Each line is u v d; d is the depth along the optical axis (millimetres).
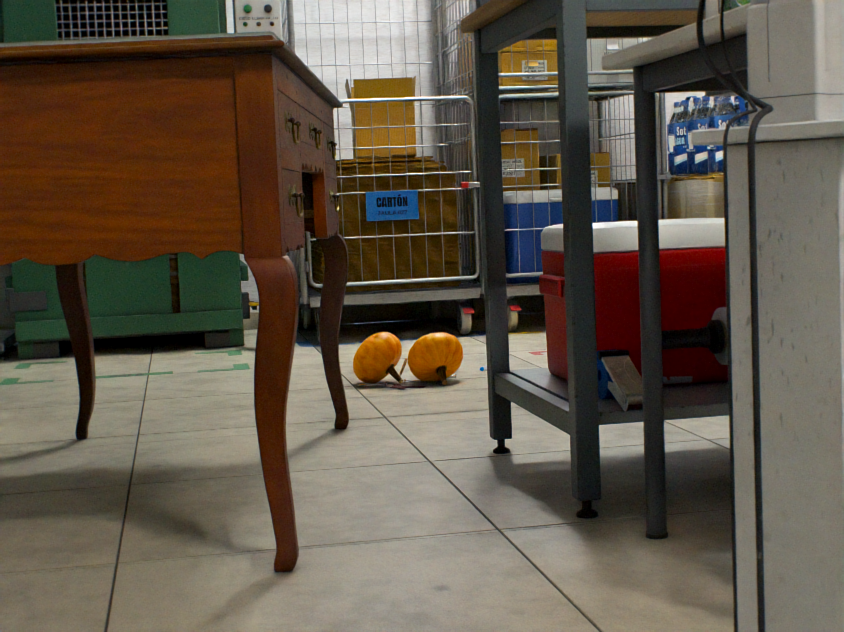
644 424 2064
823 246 1034
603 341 2453
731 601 1744
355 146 5252
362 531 2198
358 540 2141
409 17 5898
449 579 1900
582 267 2182
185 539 2195
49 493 2603
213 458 2894
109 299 5068
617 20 2693
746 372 1092
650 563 1937
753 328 1021
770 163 1059
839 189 1021
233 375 4306
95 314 5063
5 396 4037
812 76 1032
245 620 1752
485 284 2793
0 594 1921
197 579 1955
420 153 5954
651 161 2020
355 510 2349
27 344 5055
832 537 1052
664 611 1715
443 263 5165
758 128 1042
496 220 2765
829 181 1026
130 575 1992
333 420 3331
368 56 5879
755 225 1014
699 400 2305
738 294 1091
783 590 1087
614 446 2836
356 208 5178
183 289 5115
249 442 3071
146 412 3596
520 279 5266
